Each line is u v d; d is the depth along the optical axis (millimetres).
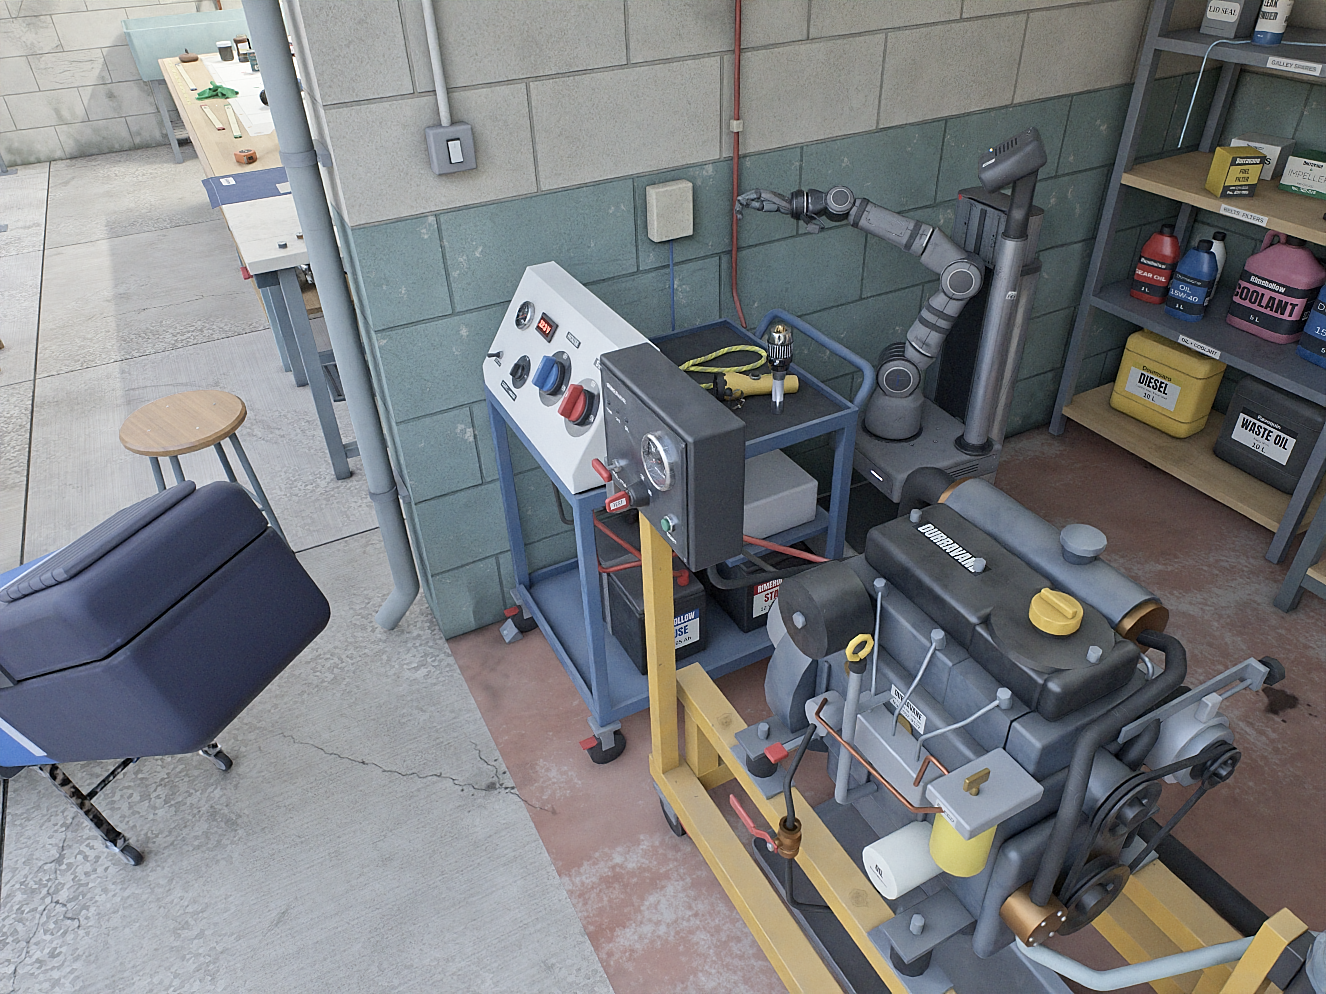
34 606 1375
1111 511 2850
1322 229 2275
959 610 1212
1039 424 3260
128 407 3578
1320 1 2498
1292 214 2367
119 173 6235
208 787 2109
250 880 1915
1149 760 1262
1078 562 1299
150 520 1472
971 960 1731
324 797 2077
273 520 2695
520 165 1919
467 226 1931
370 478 2215
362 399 2089
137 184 6013
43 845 1998
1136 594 1245
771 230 2300
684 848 1945
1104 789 1137
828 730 1350
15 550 2857
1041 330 3000
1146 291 2841
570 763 2133
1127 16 2494
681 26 1931
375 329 1950
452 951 1779
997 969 1716
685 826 1828
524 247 2014
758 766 1579
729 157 2140
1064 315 3016
